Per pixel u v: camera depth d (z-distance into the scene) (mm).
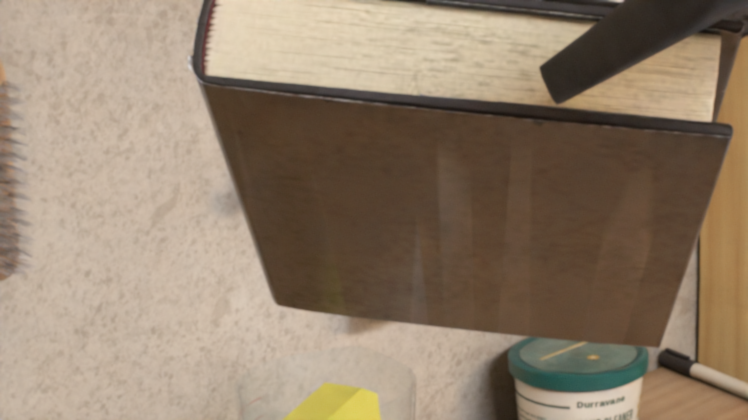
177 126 1252
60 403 1224
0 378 1188
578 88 504
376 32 531
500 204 583
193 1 1243
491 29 529
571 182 558
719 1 440
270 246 657
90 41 1192
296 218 623
